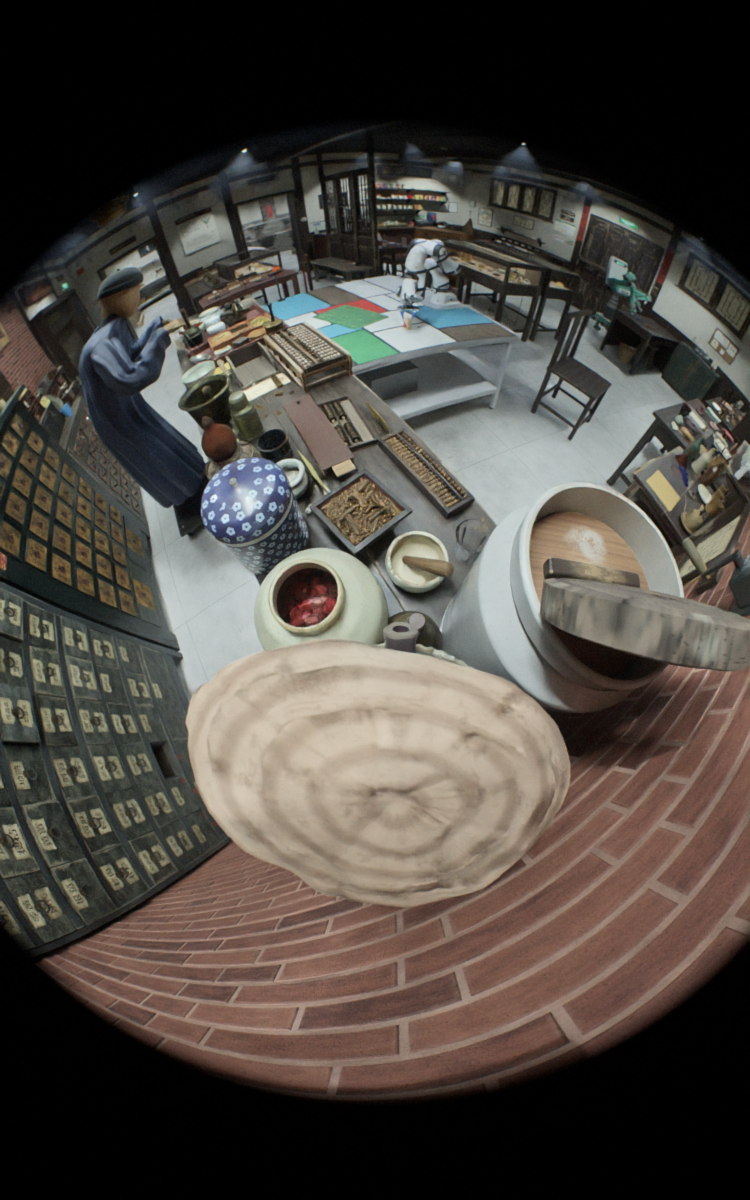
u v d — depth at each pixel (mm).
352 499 699
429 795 167
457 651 523
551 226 1786
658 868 118
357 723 178
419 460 810
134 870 520
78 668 782
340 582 454
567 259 2292
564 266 2484
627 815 209
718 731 184
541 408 2169
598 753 366
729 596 369
